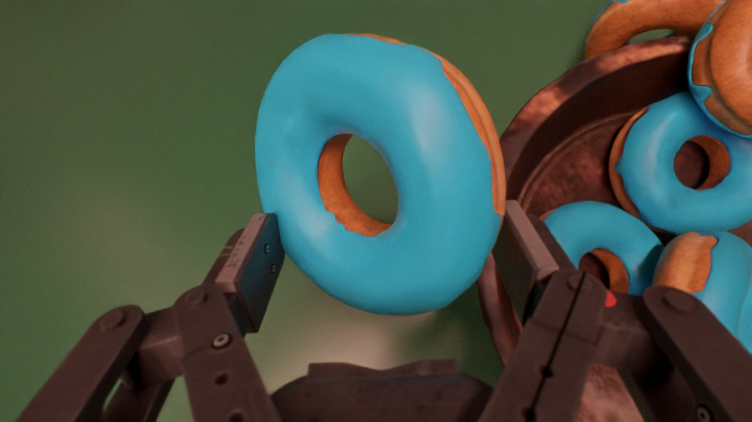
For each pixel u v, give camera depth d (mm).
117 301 320
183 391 292
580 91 216
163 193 346
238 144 354
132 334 82
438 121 86
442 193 90
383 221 316
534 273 91
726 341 68
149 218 340
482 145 89
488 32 362
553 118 220
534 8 365
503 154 207
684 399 78
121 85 389
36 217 353
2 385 308
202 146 357
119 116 378
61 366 75
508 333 190
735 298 162
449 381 67
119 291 322
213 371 66
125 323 84
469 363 277
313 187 127
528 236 102
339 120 106
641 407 79
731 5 188
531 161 236
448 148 87
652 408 77
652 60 218
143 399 88
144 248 332
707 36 196
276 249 127
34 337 318
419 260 100
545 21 359
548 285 84
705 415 61
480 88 345
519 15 364
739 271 167
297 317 300
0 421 300
